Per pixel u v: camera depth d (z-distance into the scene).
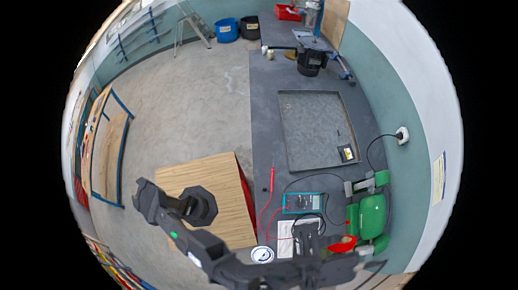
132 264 0.868
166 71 2.119
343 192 0.586
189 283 1.004
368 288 0.743
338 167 0.677
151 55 2.392
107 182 1.223
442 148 0.183
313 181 0.657
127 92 2.034
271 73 0.882
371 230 0.407
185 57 2.228
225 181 0.770
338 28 0.890
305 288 0.175
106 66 1.654
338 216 0.595
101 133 1.722
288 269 0.158
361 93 0.849
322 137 0.727
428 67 0.149
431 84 0.192
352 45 0.815
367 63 0.724
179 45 2.440
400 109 0.529
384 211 0.420
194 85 1.944
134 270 0.794
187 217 0.622
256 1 1.765
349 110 0.793
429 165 0.304
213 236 0.198
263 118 0.767
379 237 0.415
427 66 0.156
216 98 1.846
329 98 0.814
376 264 0.081
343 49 0.958
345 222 0.567
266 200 0.630
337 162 0.682
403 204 0.479
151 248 1.139
